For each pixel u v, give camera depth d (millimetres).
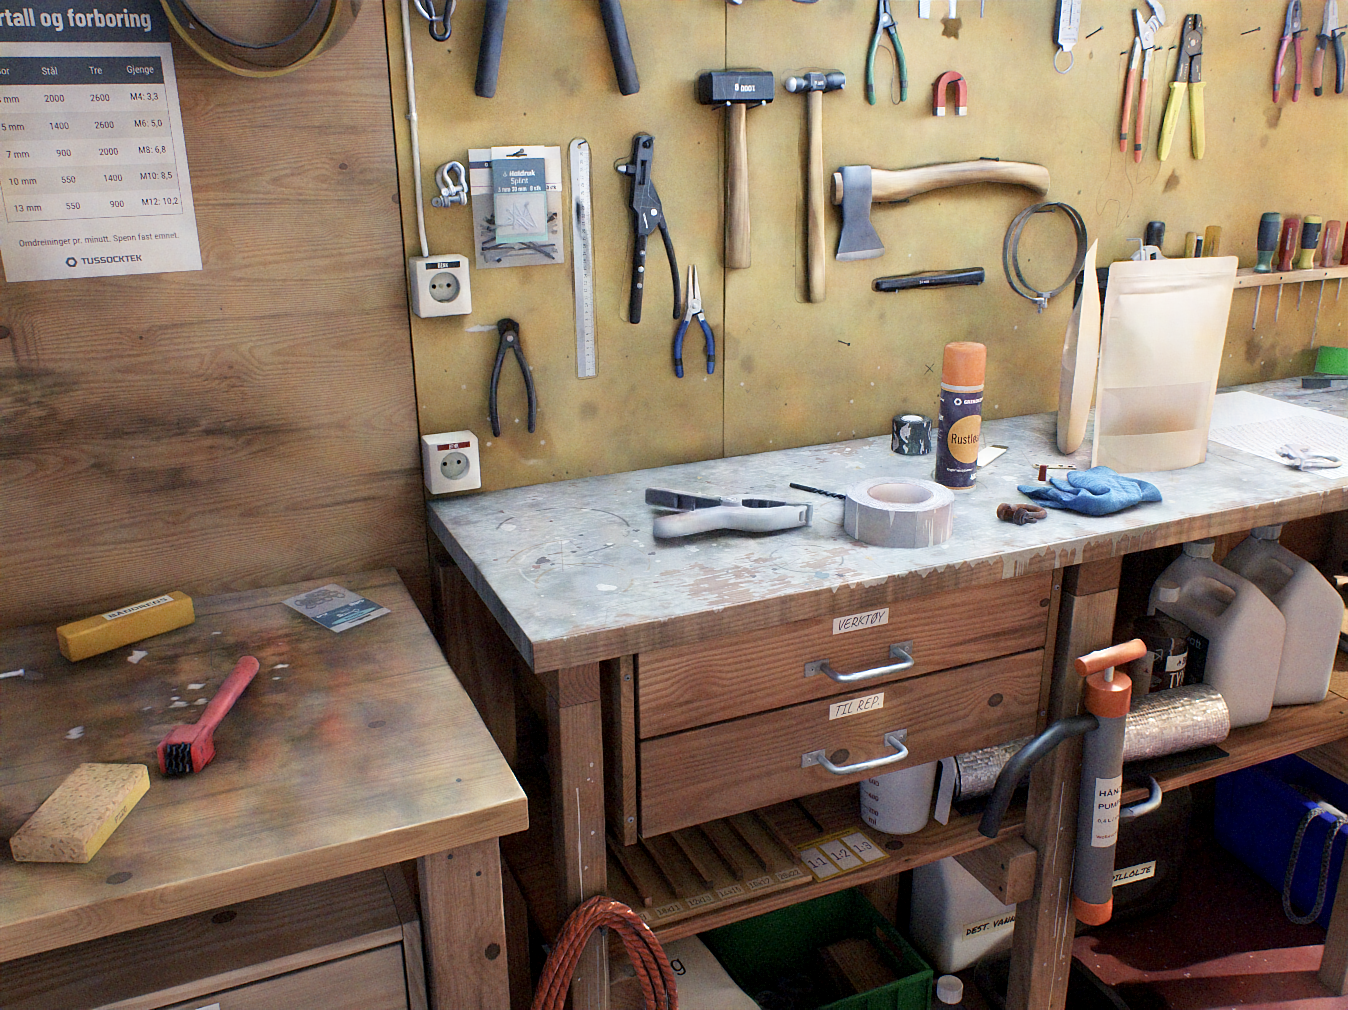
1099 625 1539
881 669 1367
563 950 1298
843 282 1792
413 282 1519
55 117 1324
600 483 1691
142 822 1077
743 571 1382
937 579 1399
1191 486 1650
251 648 1409
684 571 1384
